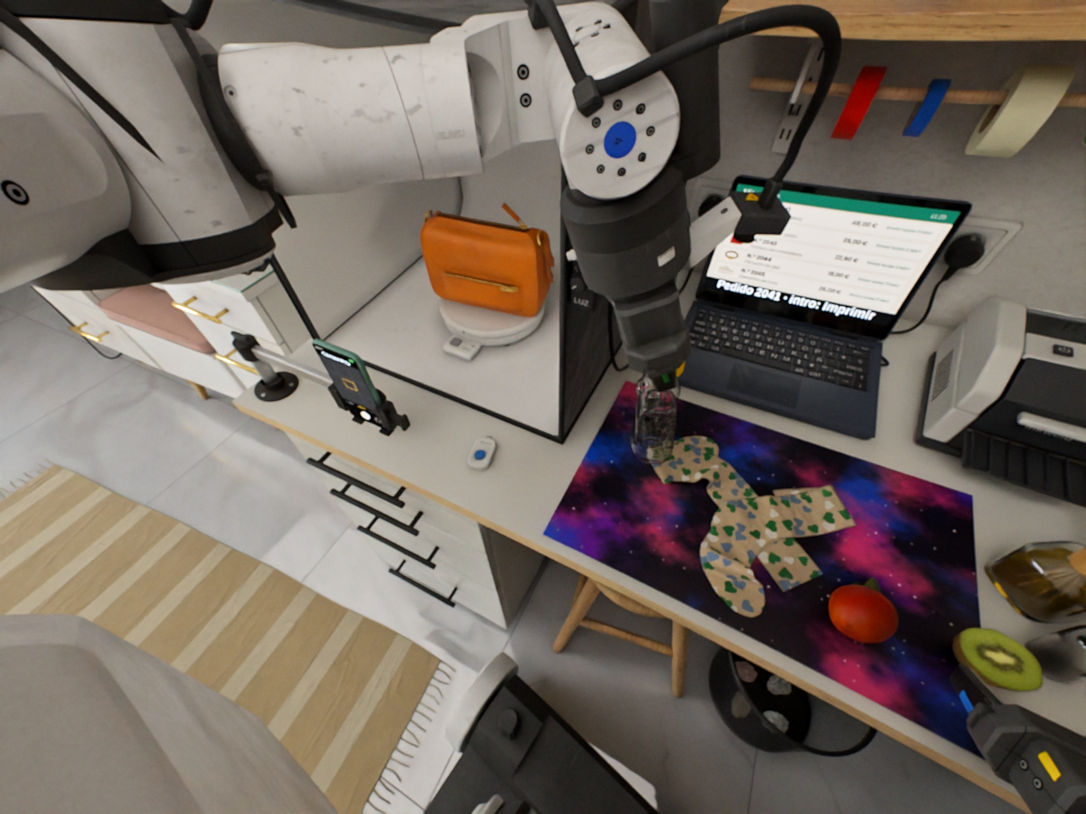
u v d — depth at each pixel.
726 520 0.654
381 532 1.158
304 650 1.298
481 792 0.980
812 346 0.848
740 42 0.747
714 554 0.609
